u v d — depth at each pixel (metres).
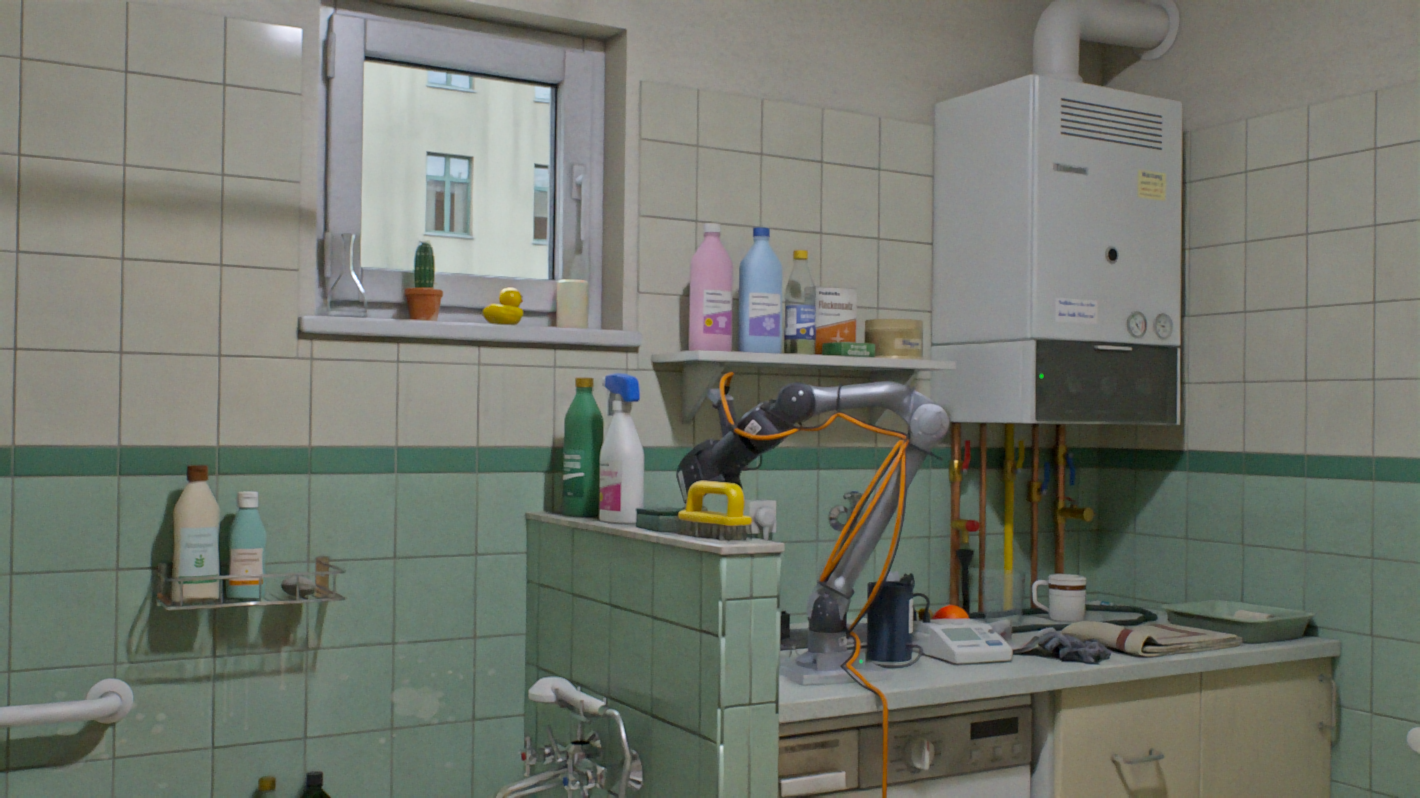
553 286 2.673
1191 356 3.067
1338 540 2.738
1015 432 3.172
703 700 1.962
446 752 2.475
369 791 2.404
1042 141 2.775
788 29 2.867
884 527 2.267
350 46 2.473
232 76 2.292
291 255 2.340
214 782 2.272
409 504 2.442
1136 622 2.883
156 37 2.231
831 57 2.922
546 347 2.586
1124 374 2.933
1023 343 2.784
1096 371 2.891
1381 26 2.685
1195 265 3.061
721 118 2.774
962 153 2.960
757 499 2.816
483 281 2.600
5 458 2.118
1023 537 3.184
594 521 2.334
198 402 2.262
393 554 2.428
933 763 2.287
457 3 2.525
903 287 3.008
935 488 3.051
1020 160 2.801
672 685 2.045
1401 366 2.627
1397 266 2.638
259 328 2.312
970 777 2.333
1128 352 2.939
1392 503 2.639
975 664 2.399
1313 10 2.819
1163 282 2.952
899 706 2.165
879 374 2.934
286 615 2.333
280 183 2.331
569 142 2.691
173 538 2.241
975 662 2.396
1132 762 2.406
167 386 2.238
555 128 2.715
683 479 2.440
